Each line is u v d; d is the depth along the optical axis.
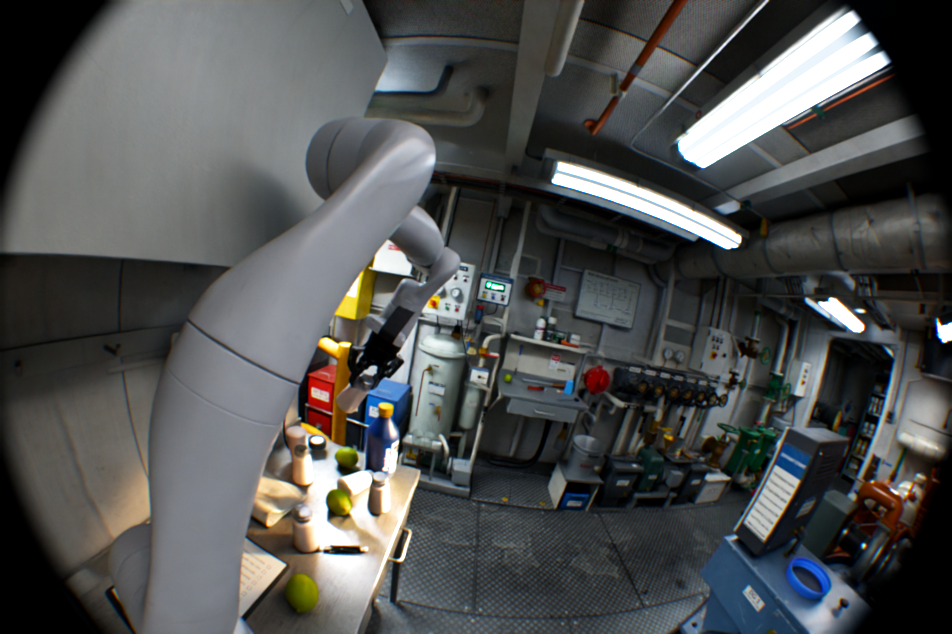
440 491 1.776
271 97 0.172
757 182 0.701
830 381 2.143
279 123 0.200
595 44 0.490
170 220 0.124
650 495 1.728
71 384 0.106
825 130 0.266
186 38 0.057
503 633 0.747
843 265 0.498
